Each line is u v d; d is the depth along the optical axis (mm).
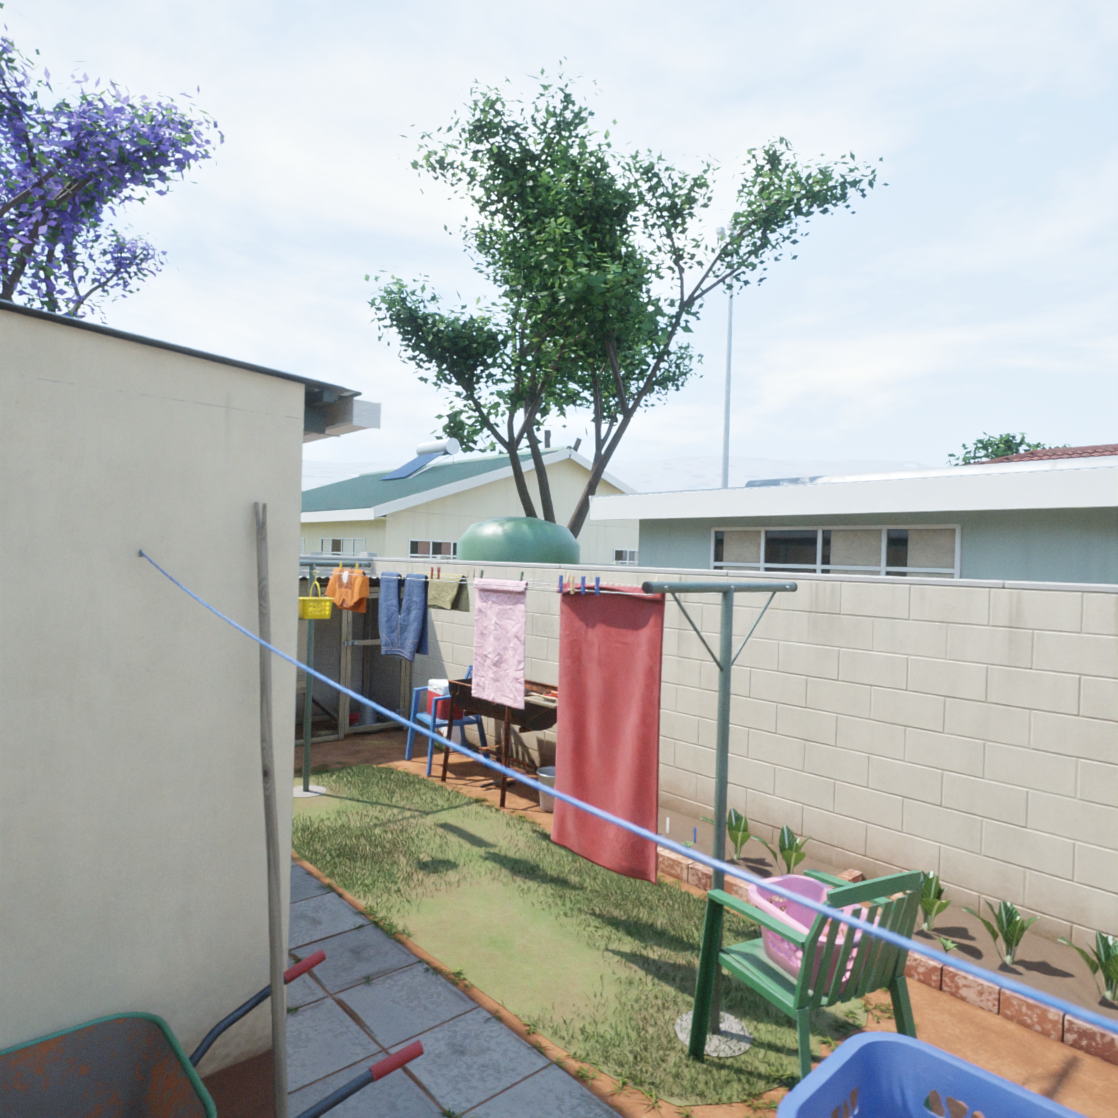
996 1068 2807
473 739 7149
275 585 2303
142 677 2064
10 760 1871
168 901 2122
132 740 2051
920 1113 1323
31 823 1903
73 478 1946
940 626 4032
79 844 1974
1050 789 3641
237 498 2222
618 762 3387
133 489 2039
